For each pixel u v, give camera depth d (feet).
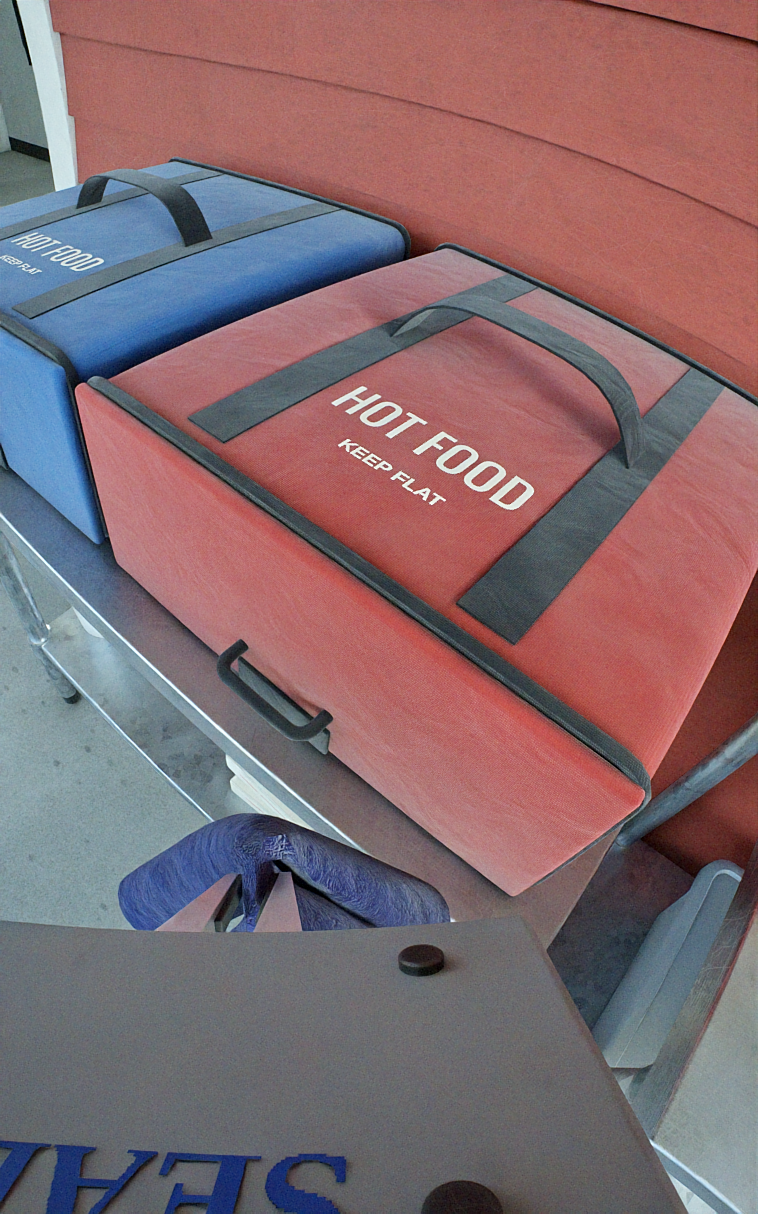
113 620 1.666
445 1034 0.197
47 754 4.012
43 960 0.249
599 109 1.547
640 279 1.822
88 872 3.587
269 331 1.497
